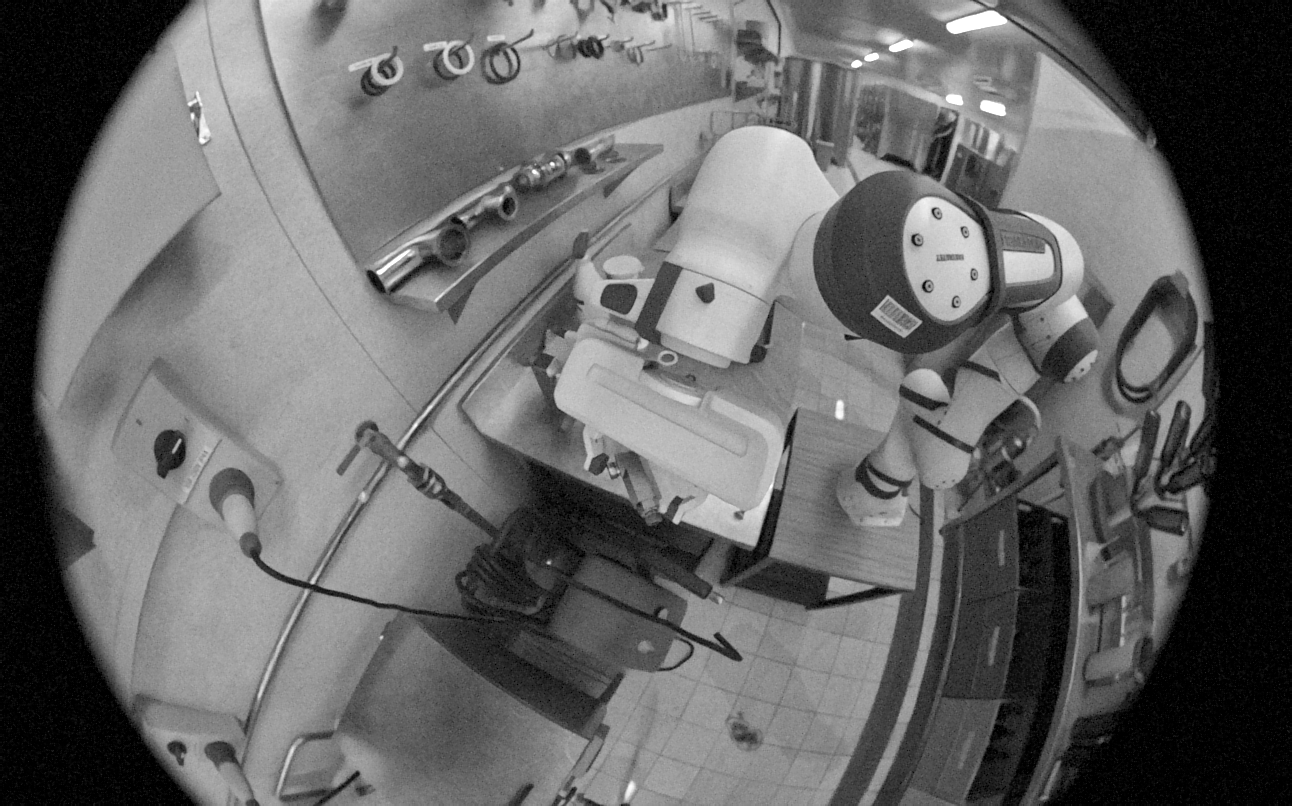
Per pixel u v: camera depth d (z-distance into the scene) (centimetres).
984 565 79.3
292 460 36.9
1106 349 51.9
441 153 43.1
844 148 458.3
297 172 24.7
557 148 69.5
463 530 83.9
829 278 15.0
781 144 17.3
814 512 74.7
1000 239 10.0
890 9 133.3
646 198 123.7
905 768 54.1
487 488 90.0
